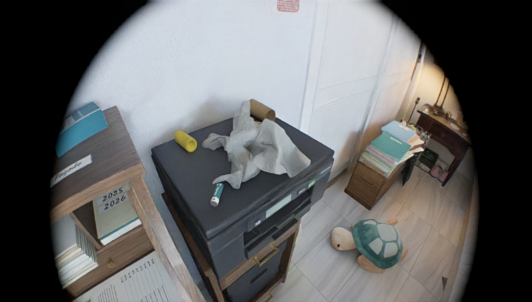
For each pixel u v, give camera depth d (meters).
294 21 0.600
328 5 0.627
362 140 1.740
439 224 1.537
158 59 0.422
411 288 1.173
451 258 1.312
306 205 0.538
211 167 0.436
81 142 0.296
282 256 1.033
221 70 0.545
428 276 1.225
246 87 0.633
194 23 0.426
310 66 0.748
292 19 0.591
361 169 1.525
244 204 0.366
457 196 1.798
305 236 1.426
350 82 1.153
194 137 0.520
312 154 0.485
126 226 0.385
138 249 0.429
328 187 1.783
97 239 0.361
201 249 0.441
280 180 0.415
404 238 1.436
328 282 1.205
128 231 0.393
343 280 1.214
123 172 0.247
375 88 1.394
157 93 0.465
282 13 0.557
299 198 0.536
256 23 0.527
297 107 0.859
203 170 0.428
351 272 1.251
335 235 1.274
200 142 0.504
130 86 0.414
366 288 1.180
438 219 1.575
